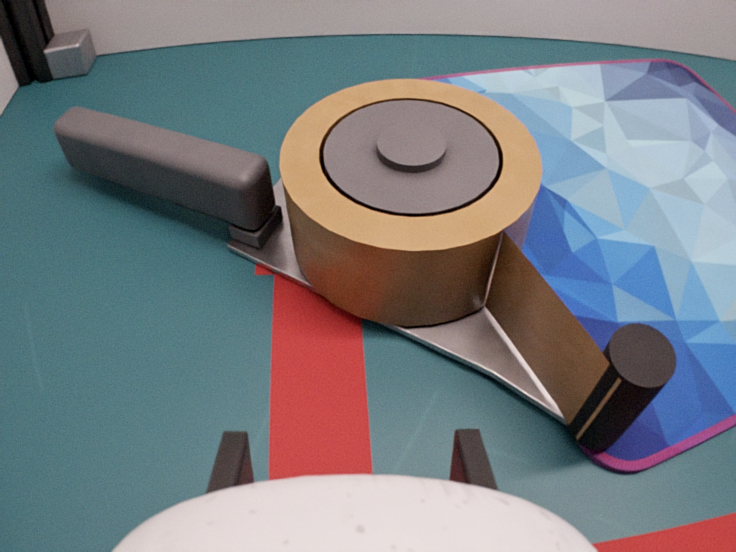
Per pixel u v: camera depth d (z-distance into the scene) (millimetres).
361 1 384
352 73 372
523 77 368
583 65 383
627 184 303
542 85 363
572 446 214
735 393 221
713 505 194
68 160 289
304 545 54
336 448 213
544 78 368
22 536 184
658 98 363
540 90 359
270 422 219
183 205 270
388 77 370
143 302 254
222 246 276
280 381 231
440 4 389
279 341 243
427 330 239
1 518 188
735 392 222
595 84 368
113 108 350
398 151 227
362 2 385
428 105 252
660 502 197
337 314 252
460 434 96
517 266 206
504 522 61
